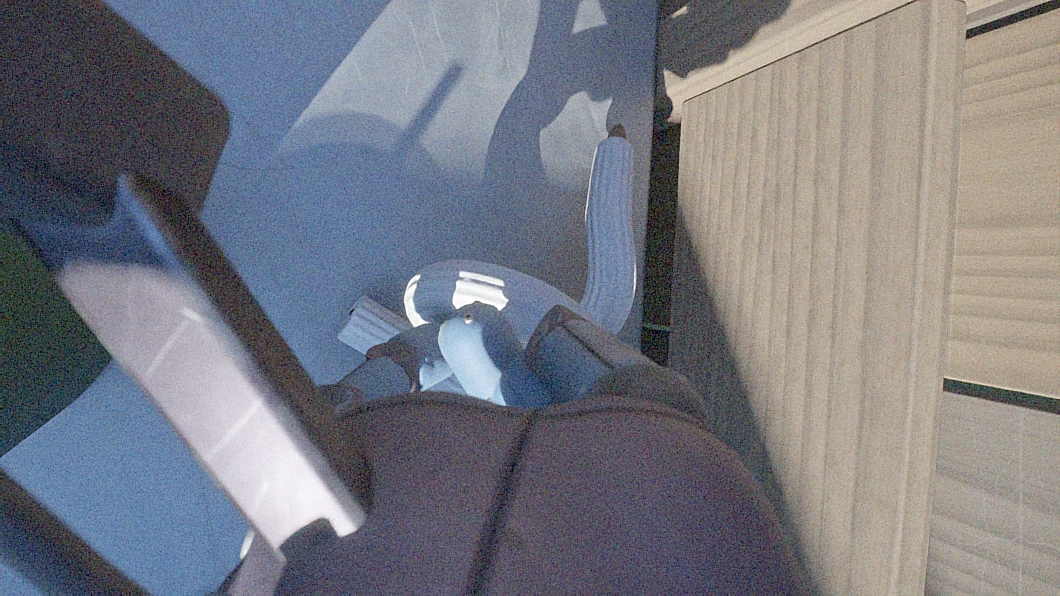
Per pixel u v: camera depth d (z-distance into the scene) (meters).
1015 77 0.197
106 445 0.225
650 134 0.305
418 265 0.265
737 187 0.265
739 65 0.254
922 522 0.188
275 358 0.051
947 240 0.185
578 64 0.288
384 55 0.255
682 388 0.078
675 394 0.076
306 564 0.052
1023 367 0.192
